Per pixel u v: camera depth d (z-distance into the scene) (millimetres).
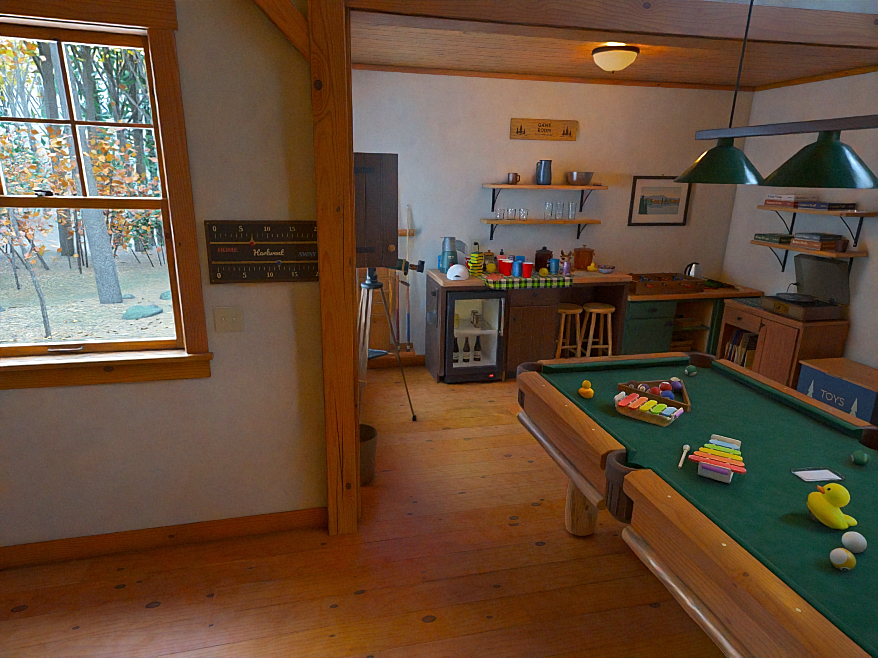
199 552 2742
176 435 2644
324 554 2741
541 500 3225
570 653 2221
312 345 2674
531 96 4899
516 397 4666
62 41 2222
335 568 2649
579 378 2938
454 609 2421
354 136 4653
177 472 2696
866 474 2071
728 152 2219
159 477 2682
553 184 5169
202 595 2474
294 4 2266
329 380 2644
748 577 1460
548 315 4889
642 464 2093
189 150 2323
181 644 2227
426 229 5011
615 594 2532
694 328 5331
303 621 2343
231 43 2253
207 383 2609
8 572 2602
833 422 2418
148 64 2305
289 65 2321
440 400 4570
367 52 4059
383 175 2761
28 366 2373
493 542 2855
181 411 2618
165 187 2443
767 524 1759
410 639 2266
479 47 3801
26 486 2553
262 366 2646
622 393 2573
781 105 5090
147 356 2492
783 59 4080
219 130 2328
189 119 2292
